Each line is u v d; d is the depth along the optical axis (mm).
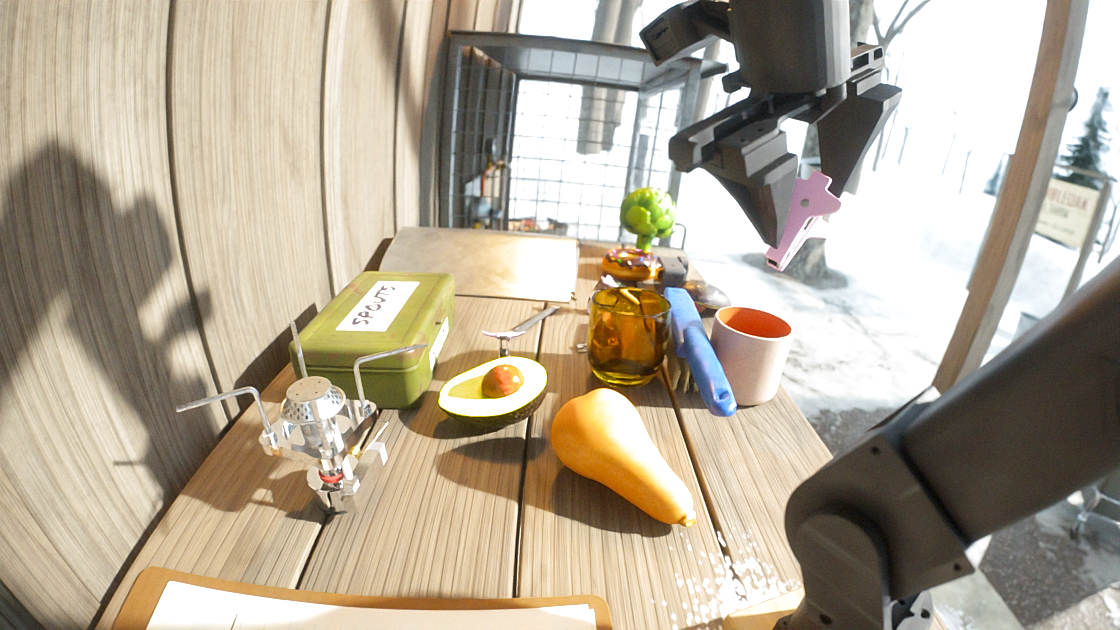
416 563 234
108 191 147
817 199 268
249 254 325
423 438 333
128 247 174
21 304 90
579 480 331
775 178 199
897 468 143
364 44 465
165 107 180
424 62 704
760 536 310
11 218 75
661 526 305
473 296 592
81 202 126
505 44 821
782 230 258
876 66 248
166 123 186
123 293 174
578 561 266
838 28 176
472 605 218
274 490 244
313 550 222
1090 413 101
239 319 318
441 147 891
